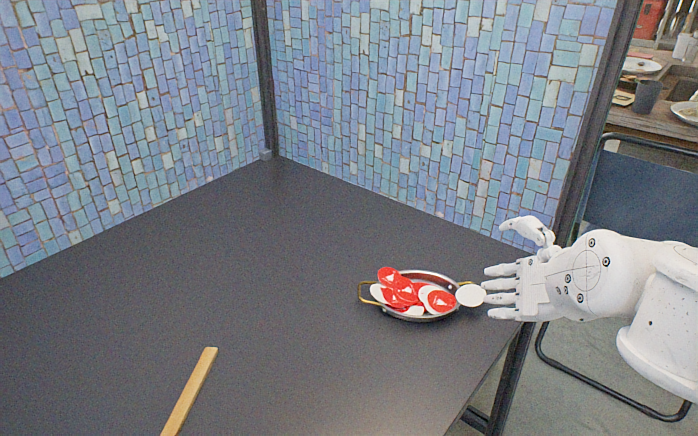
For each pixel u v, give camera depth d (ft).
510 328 2.749
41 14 2.816
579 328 6.176
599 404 5.229
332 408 2.313
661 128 5.938
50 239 3.313
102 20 3.092
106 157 3.428
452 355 2.585
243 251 3.381
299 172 4.393
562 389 5.394
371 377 2.466
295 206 3.891
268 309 2.889
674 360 1.143
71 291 3.033
